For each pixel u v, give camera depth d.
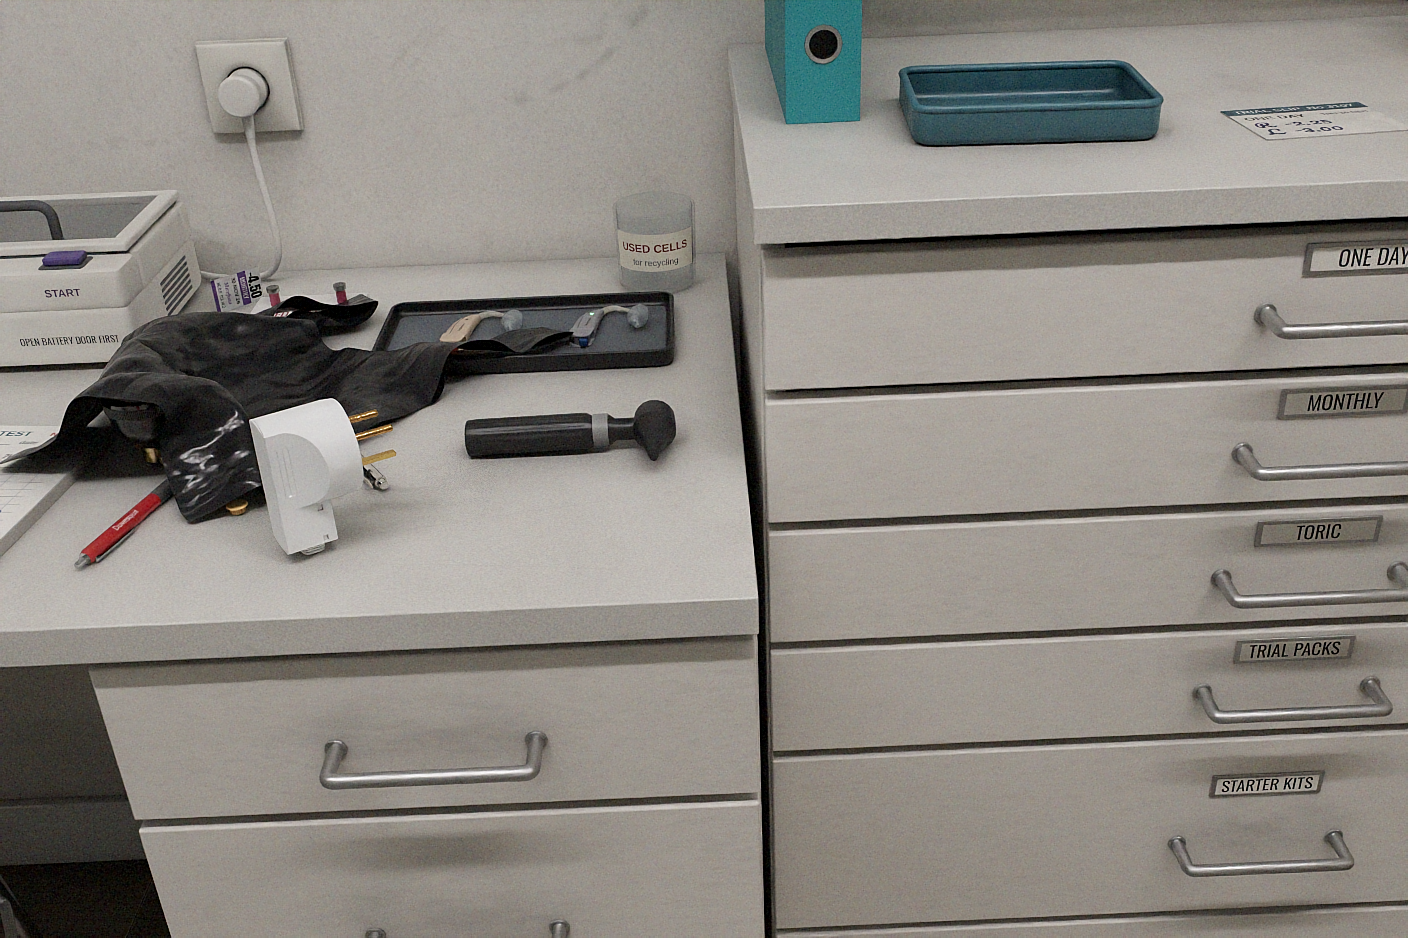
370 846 0.950
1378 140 0.945
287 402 1.098
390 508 0.958
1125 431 0.970
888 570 1.020
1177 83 1.095
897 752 1.108
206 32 1.261
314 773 0.918
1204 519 1.006
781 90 1.063
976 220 0.878
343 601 0.860
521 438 1.002
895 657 1.058
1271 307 0.925
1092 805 1.135
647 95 1.298
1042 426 0.966
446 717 0.899
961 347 0.936
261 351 1.133
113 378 0.943
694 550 0.897
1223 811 1.142
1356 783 1.131
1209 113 1.017
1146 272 0.913
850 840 1.147
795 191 0.894
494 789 0.929
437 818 0.940
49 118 1.295
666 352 1.136
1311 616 1.050
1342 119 0.987
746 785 0.932
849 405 0.955
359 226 1.352
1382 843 1.163
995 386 0.963
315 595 0.867
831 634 1.047
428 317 1.241
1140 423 0.967
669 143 1.321
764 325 0.926
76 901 1.664
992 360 0.941
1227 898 1.189
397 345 1.190
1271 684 1.080
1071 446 0.974
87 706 1.560
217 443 0.965
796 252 0.908
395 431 1.059
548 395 1.104
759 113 1.062
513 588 0.866
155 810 0.930
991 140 0.963
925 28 1.275
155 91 1.285
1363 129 0.964
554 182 1.336
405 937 0.993
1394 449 0.982
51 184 1.325
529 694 0.892
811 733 1.092
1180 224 0.882
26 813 1.678
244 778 0.919
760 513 1.071
